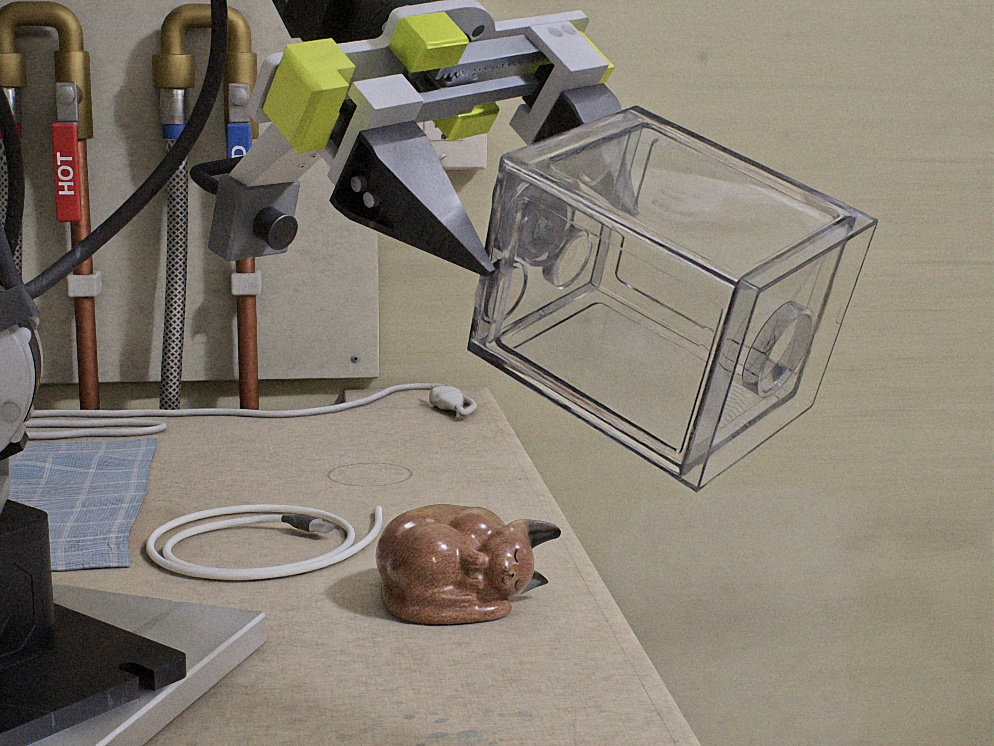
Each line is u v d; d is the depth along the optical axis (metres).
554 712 0.587
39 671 0.563
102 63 1.103
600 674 0.626
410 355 1.202
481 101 0.531
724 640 1.298
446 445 1.017
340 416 1.101
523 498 0.889
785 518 1.281
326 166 1.144
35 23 1.064
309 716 0.581
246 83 1.068
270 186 0.604
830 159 1.215
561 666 0.634
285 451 0.996
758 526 1.279
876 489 1.287
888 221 1.234
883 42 1.200
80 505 0.859
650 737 0.566
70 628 0.608
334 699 0.598
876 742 1.343
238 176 0.597
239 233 0.603
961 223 1.244
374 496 0.890
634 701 0.599
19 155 0.593
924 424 1.280
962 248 1.249
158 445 1.009
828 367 1.256
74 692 0.544
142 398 1.178
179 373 1.125
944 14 1.202
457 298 1.197
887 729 1.342
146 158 1.123
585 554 0.787
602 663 0.638
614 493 1.253
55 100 1.104
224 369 1.167
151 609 0.655
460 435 1.046
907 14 1.197
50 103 1.104
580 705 0.594
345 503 0.875
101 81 1.106
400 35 0.494
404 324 1.195
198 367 1.164
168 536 0.809
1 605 0.562
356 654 0.645
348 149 0.485
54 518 0.836
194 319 1.155
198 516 0.834
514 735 0.566
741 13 1.178
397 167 0.472
